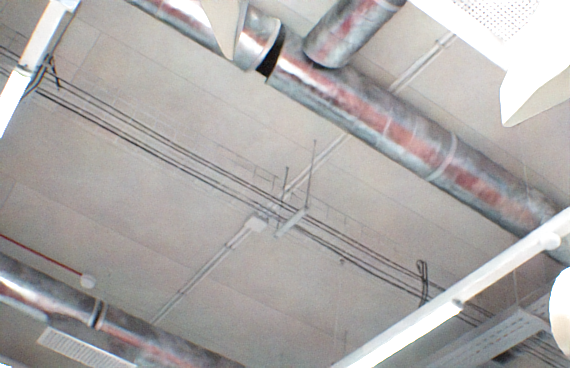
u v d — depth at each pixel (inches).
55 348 168.31
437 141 133.80
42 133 151.12
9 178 161.64
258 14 119.17
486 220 163.08
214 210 165.64
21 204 167.88
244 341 203.27
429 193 158.09
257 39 118.30
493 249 169.90
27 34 132.61
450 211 161.68
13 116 147.90
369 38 118.88
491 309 186.44
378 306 187.94
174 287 187.35
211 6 4.68
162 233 172.37
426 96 139.56
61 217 170.40
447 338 196.68
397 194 158.85
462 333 194.67
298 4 126.46
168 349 179.00
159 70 138.11
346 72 126.13
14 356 220.04
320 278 181.03
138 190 162.29
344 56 120.32
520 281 177.78
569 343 18.47
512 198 141.67
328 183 157.63
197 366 182.13
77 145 153.23
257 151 152.09
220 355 188.71
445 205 160.43
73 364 220.07
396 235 168.26
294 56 121.21
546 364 184.38
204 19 114.99
